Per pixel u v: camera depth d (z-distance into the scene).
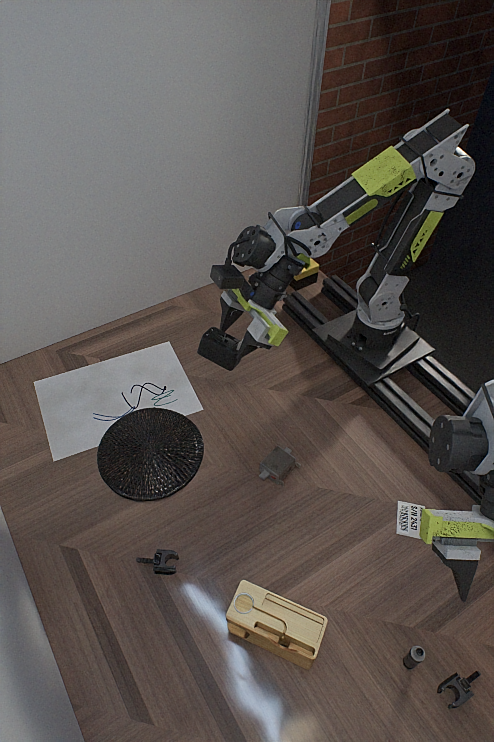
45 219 0.974
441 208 0.879
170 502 0.923
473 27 1.948
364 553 0.869
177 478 0.949
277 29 0.980
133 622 0.792
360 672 0.754
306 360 1.153
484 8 1.918
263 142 1.128
